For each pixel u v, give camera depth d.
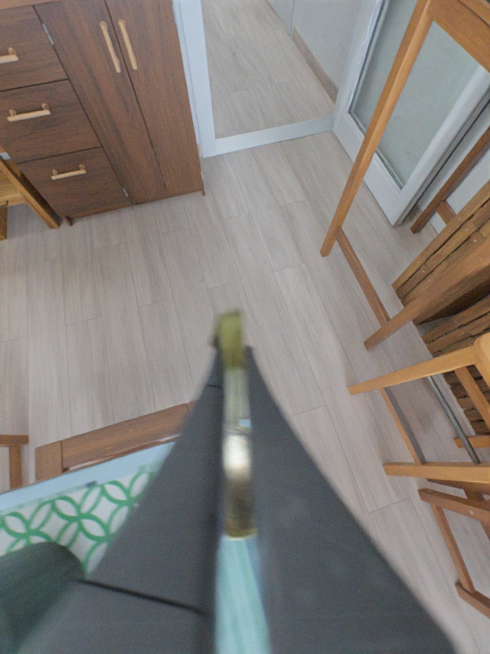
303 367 1.350
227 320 0.099
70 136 1.245
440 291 0.847
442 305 1.220
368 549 0.060
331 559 0.059
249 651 0.203
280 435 0.085
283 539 0.062
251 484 0.074
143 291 1.512
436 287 0.858
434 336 1.313
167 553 0.061
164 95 1.208
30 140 1.216
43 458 0.538
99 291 1.514
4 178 1.462
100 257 1.596
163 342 1.403
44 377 1.342
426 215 1.508
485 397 1.134
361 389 1.186
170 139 1.379
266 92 2.152
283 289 1.510
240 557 0.224
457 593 1.031
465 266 0.746
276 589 0.055
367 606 0.052
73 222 1.692
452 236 1.192
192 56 1.395
